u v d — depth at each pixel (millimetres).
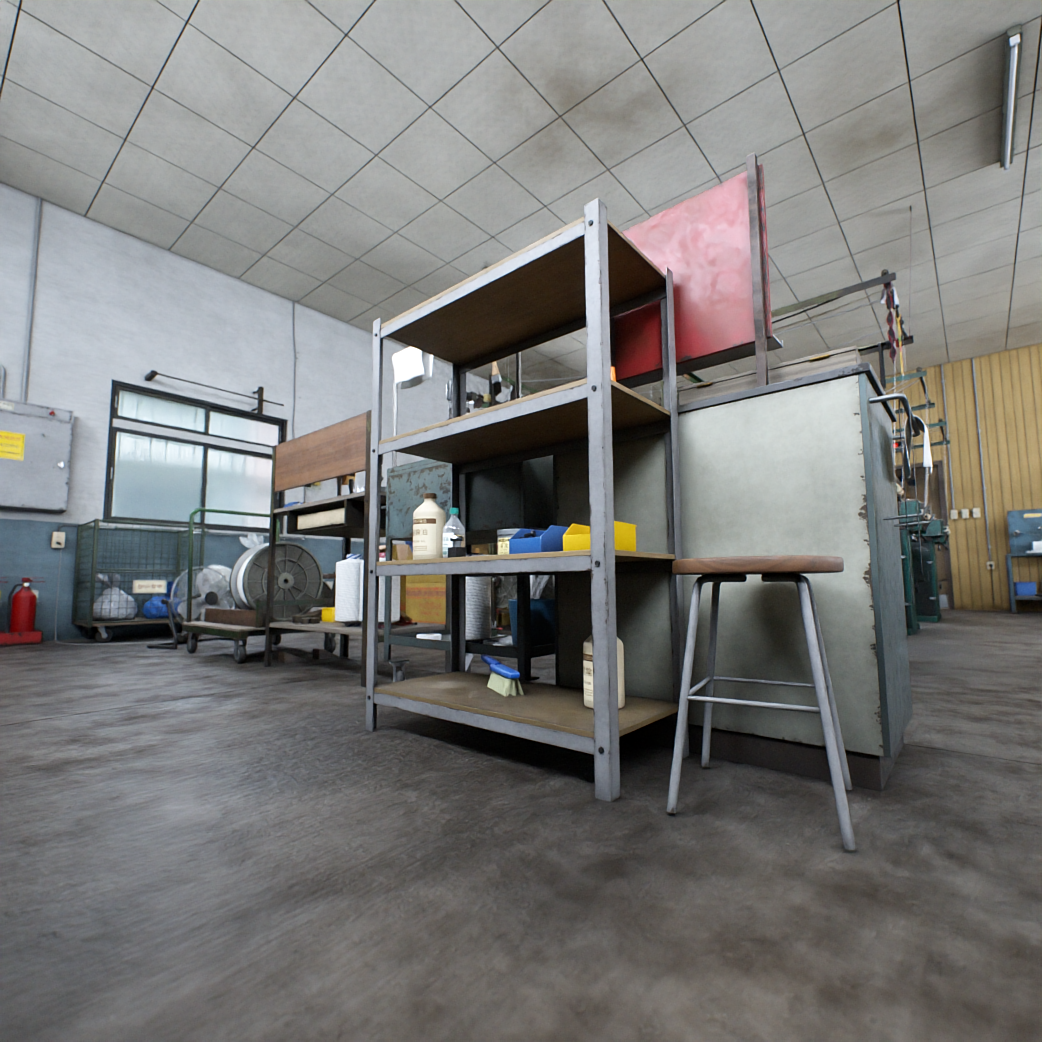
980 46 3098
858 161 3939
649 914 655
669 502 1328
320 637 4179
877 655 1039
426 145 3760
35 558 4085
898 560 1323
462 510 1812
